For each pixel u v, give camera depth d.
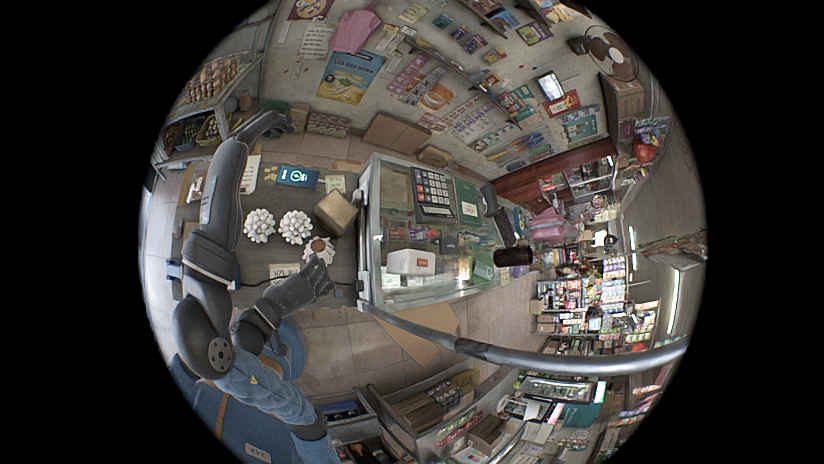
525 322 2.986
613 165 1.284
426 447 0.553
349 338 1.173
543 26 0.265
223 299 0.069
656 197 0.860
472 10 0.298
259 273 0.385
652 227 1.188
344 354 1.116
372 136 1.448
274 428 0.149
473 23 0.423
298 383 0.822
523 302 2.982
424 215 0.550
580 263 3.414
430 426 0.862
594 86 0.548
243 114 0.566
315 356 0.978
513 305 2.706
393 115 1.285
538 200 2.166
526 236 1.067
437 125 1.453
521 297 2.940
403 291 1.525
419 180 0.583
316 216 0.494
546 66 0.611
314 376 0.921
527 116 1.129
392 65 0.774
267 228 0.397
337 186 0.587
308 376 0.893
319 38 0.403
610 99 0.502
